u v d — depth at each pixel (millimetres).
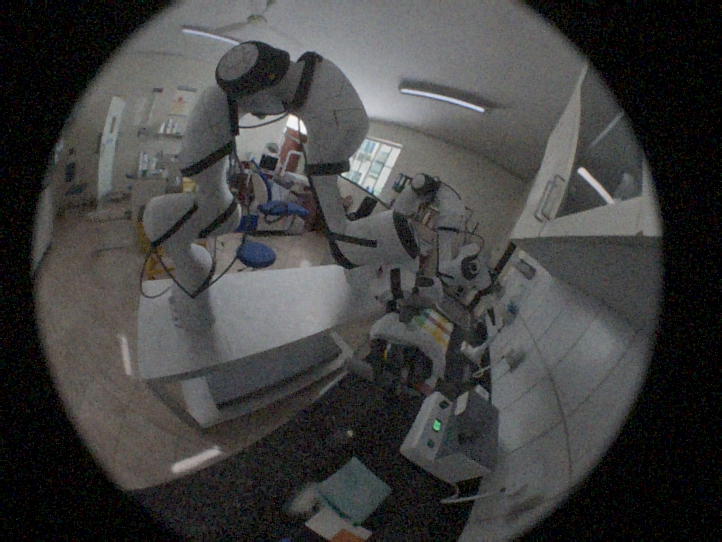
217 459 482
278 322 615
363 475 236
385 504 175
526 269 788
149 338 304
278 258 2479
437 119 2126
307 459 245
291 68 169
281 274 858
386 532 104
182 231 284
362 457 281
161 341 325
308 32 917
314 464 239
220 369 406
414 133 3049
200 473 119
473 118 1551
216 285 608
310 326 666
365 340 1350
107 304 637
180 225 272
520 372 423
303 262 2676
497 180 2332
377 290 1123
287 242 3001
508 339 668
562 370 229
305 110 216
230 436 645
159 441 341
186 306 386
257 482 162
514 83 600
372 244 328
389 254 334
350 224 366
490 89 883
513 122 1088
